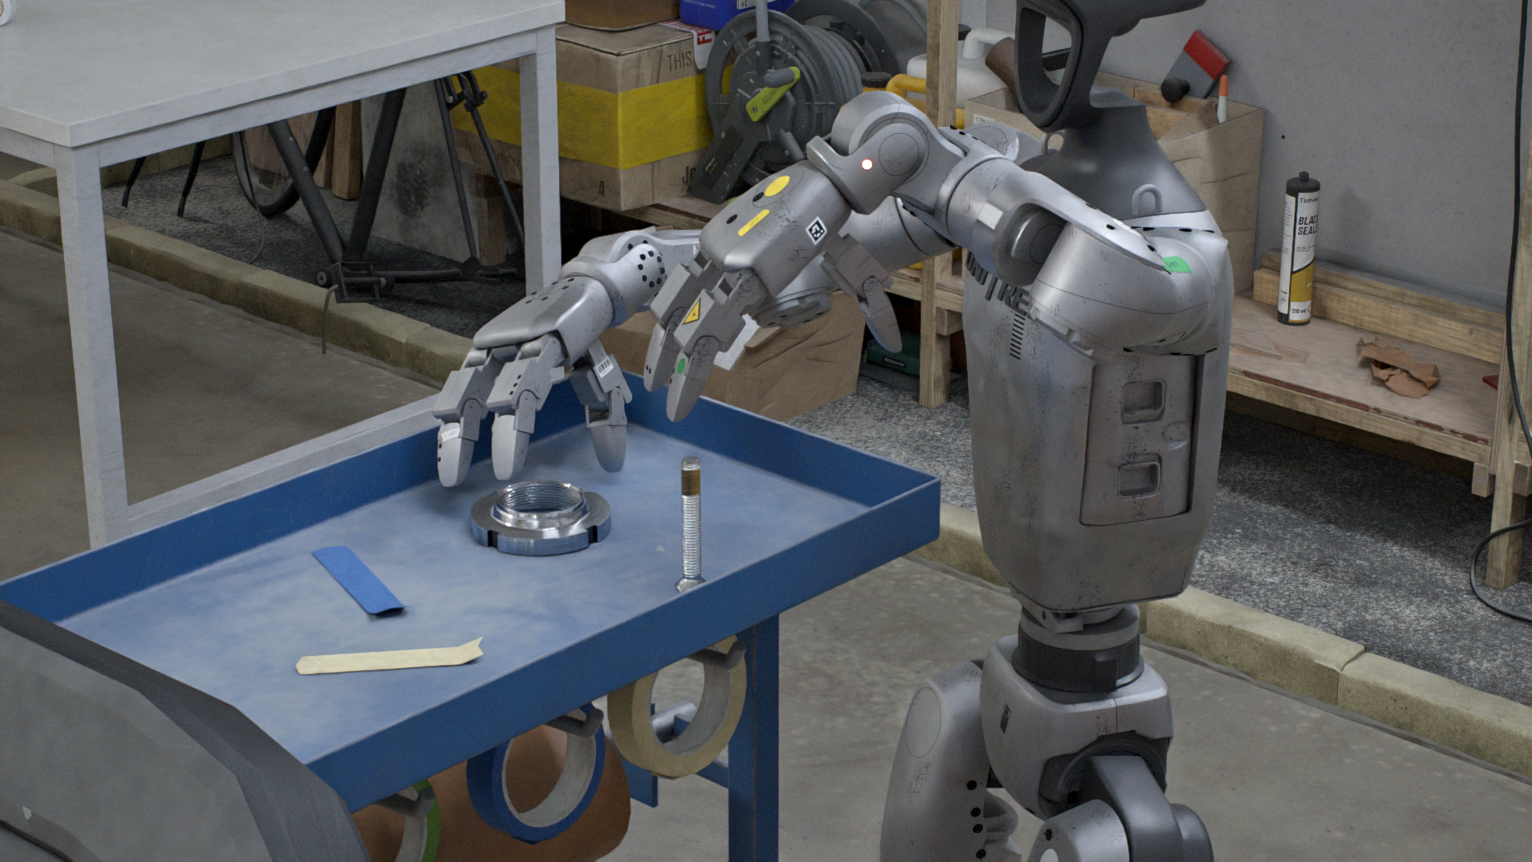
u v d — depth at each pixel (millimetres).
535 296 2051
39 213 5495
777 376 4571
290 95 3815
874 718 3758
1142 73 4629
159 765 502
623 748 1983
